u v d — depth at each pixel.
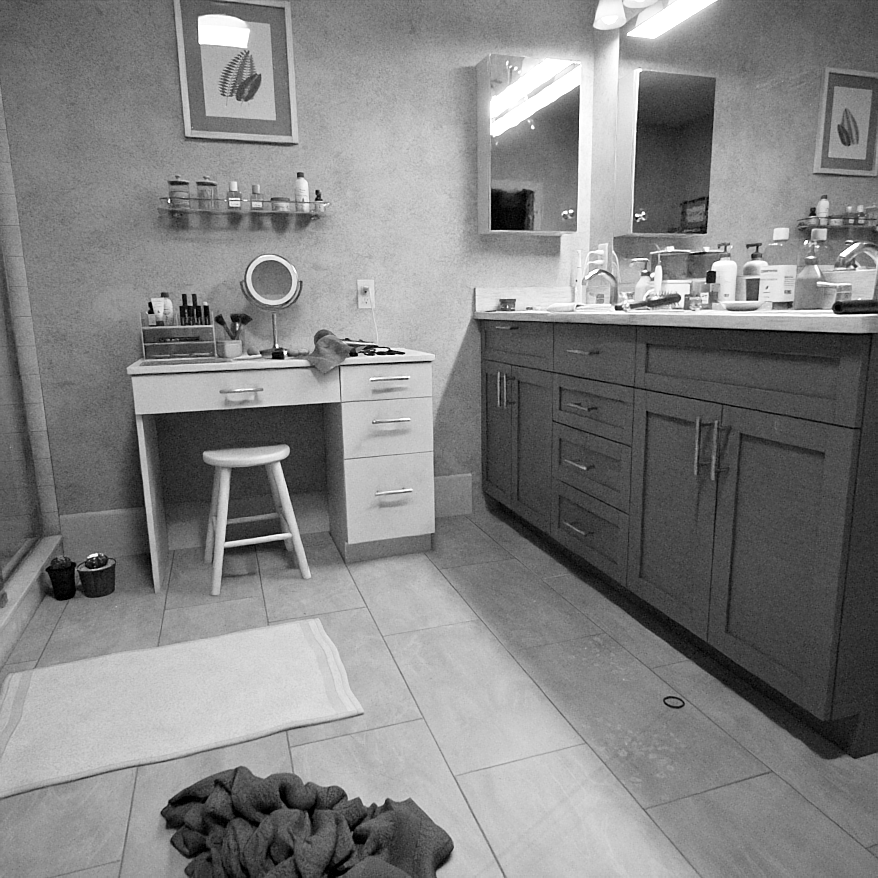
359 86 2.542
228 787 1.164
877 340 1.173
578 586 2.209
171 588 2.254
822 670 1.301
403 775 1.336
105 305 2.401
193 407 2.128
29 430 2.381
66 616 2.060
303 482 2.748
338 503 2.507
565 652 1.794
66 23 2.215
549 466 2.338
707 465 1.554
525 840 1.168
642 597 1.862
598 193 2.866
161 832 1.202
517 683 1.653
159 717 1.529
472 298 2.838
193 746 1.422
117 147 2.325
